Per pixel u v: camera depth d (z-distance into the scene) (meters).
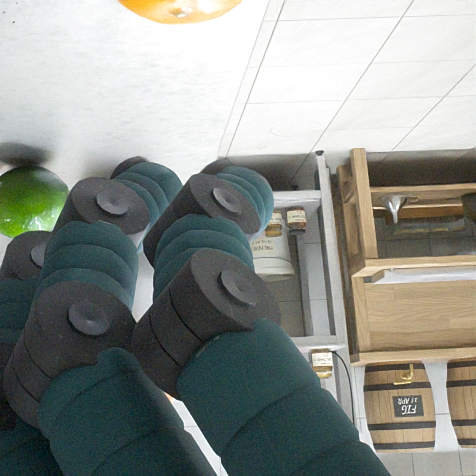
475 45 2.681
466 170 4.095
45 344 0.123
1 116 0.587
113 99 0.566
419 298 3.750
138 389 0.121
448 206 3.970
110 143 0.655
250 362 0.106
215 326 0.109
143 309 0.961
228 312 0.109
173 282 0.115
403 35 2.583
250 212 0.134
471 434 3.669
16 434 0.134
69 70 0.517
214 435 0.106
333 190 4.184
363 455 0.100
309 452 0.099
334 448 0.100
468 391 3.699
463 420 3.693
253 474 0.101
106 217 0.148
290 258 3.912
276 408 0.102
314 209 3.816
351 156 3.676
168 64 0.515
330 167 3.929
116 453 0.114
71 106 0.575
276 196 3.605
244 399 0.104
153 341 0.114
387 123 3.367
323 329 4.080
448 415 3.982
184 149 0.678
